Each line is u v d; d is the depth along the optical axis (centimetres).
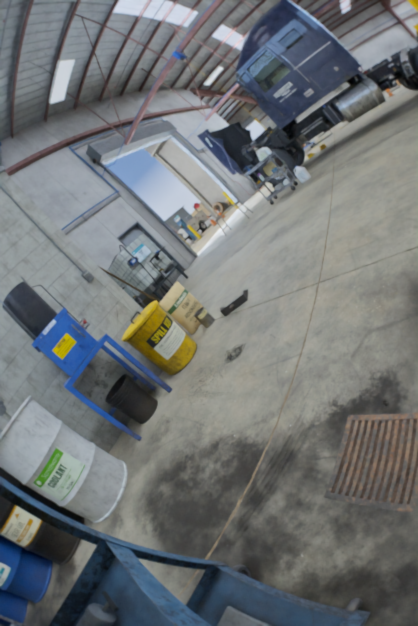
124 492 127.2
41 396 170.5
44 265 192.8
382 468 44.7
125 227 627.3
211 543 64.0
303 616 19.5
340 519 42.8
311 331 114.4
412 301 70.6
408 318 68.6
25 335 173.1
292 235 233.4
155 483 115.3
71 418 180.8
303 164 587.6
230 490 80.3
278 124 397.8
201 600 36.0
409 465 38.6
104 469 130.6
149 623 15.7
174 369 205.1
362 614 11.7
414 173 111.7
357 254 122.2
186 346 205.9
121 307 229.9
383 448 49.1
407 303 72.6
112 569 29.7
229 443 102.2
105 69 503.8
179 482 103.8
